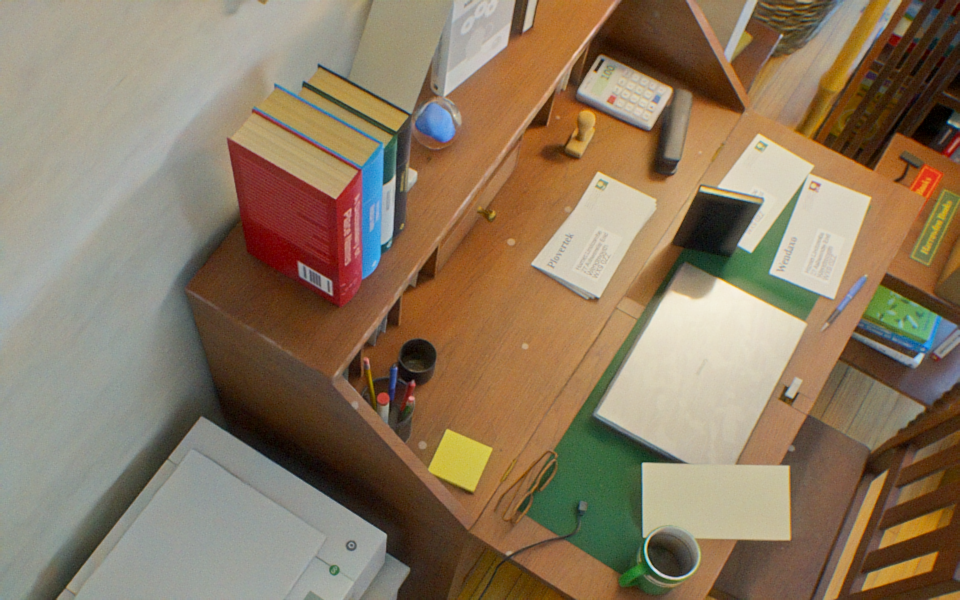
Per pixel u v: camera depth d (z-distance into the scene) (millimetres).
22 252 1095
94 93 1056
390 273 1427
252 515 1565
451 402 1642
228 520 1561
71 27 974
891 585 1584
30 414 1287
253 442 1846
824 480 1922
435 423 1628
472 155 1501
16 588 1517
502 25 1521
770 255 1745
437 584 1891
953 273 1927
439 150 1504
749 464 1607
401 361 1664
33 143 1016
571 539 1559
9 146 987
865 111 2499
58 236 1136
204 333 1529
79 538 1617
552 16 1597
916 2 2204
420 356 1668
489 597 2302
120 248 1261
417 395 1646
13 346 1174
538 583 2314
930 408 2301
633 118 1831
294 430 1651
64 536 1565
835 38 2893
